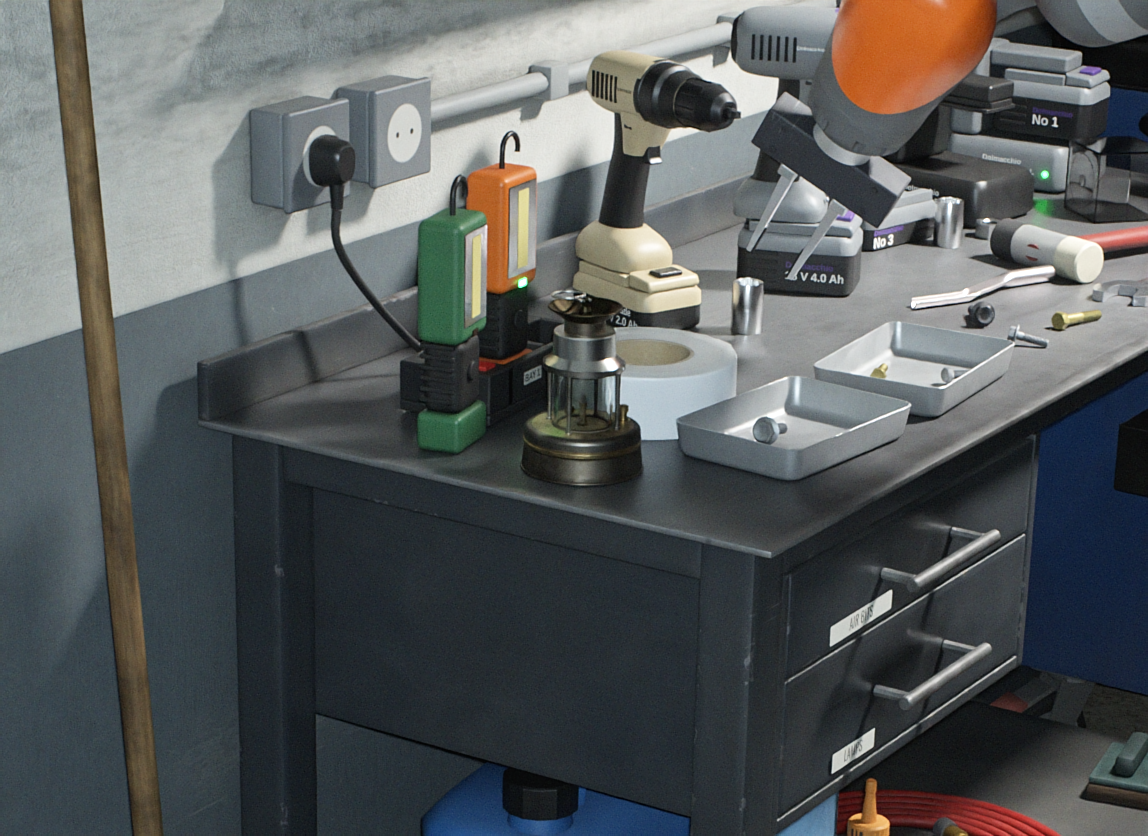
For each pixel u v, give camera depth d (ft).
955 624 9.120
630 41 10.179
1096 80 11.398
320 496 8.787
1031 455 9.319
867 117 8.844
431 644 8.756
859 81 8.763
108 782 8.698
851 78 8.776
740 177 10.812
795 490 8.211
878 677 8.744
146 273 8.350
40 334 8.043
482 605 8.618
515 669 8.632
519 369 8.673
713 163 10.810
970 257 10.571
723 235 10.721
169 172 8.336
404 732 8.912
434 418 8.351
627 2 10.109
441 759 10.177
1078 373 9.327
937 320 9.815
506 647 8.623
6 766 8.306
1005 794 12.018
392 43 9.062
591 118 10.083
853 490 8.230
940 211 10.640
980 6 8.574
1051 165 11.434
